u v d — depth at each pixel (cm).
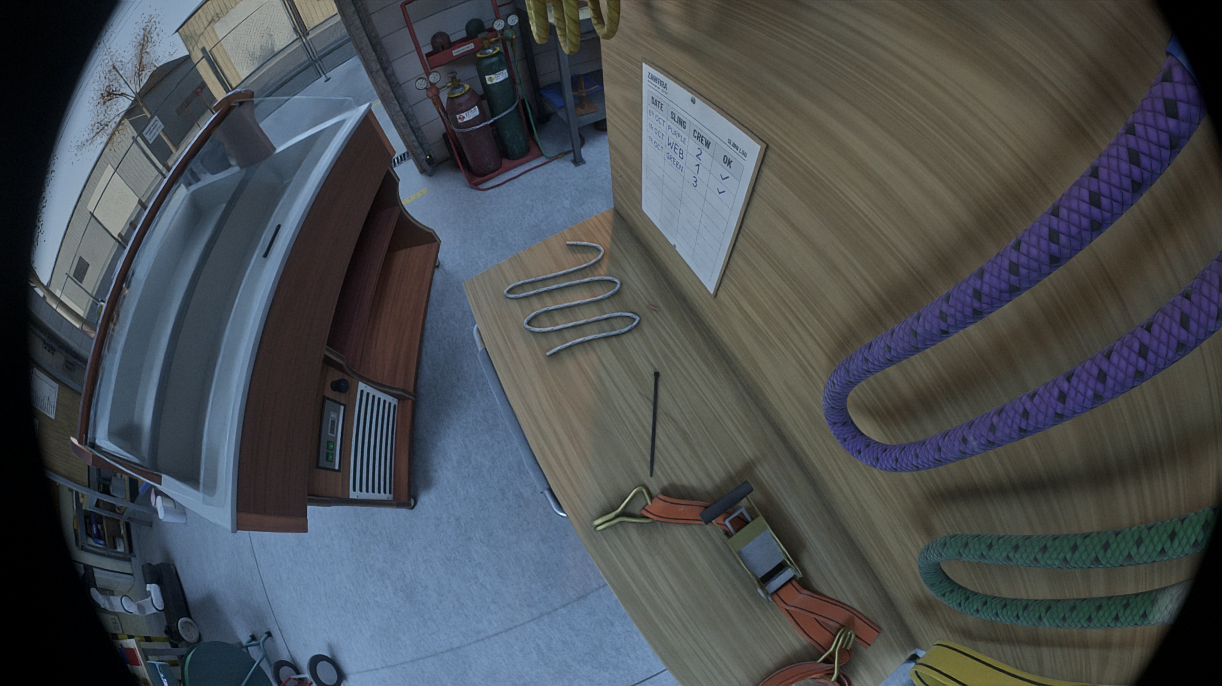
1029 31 5.2
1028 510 13.7
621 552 43.0
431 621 95.8
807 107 20.4
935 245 16.8
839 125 19.0
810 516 44.2
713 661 35.4
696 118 31.6
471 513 116.8
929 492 24.5
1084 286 8.1
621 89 41.2
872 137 17.3
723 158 31.6
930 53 10.7
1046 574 11.1
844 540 42.1
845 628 35.1
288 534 102.3
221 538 90.3
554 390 53.0
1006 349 14.2
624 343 56.3
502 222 176.9
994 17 6.4
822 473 43.2
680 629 37.9
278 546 98.3
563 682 88.6
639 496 46.4
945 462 16.2
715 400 52.2
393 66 133.8
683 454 48.9
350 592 95.9
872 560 38.4
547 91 194.0
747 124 26.6
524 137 189.7
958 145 12.4
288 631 77.6
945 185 14.4
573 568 109.4
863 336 26.6
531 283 61.2
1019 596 13.7
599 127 210.2
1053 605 7.4
